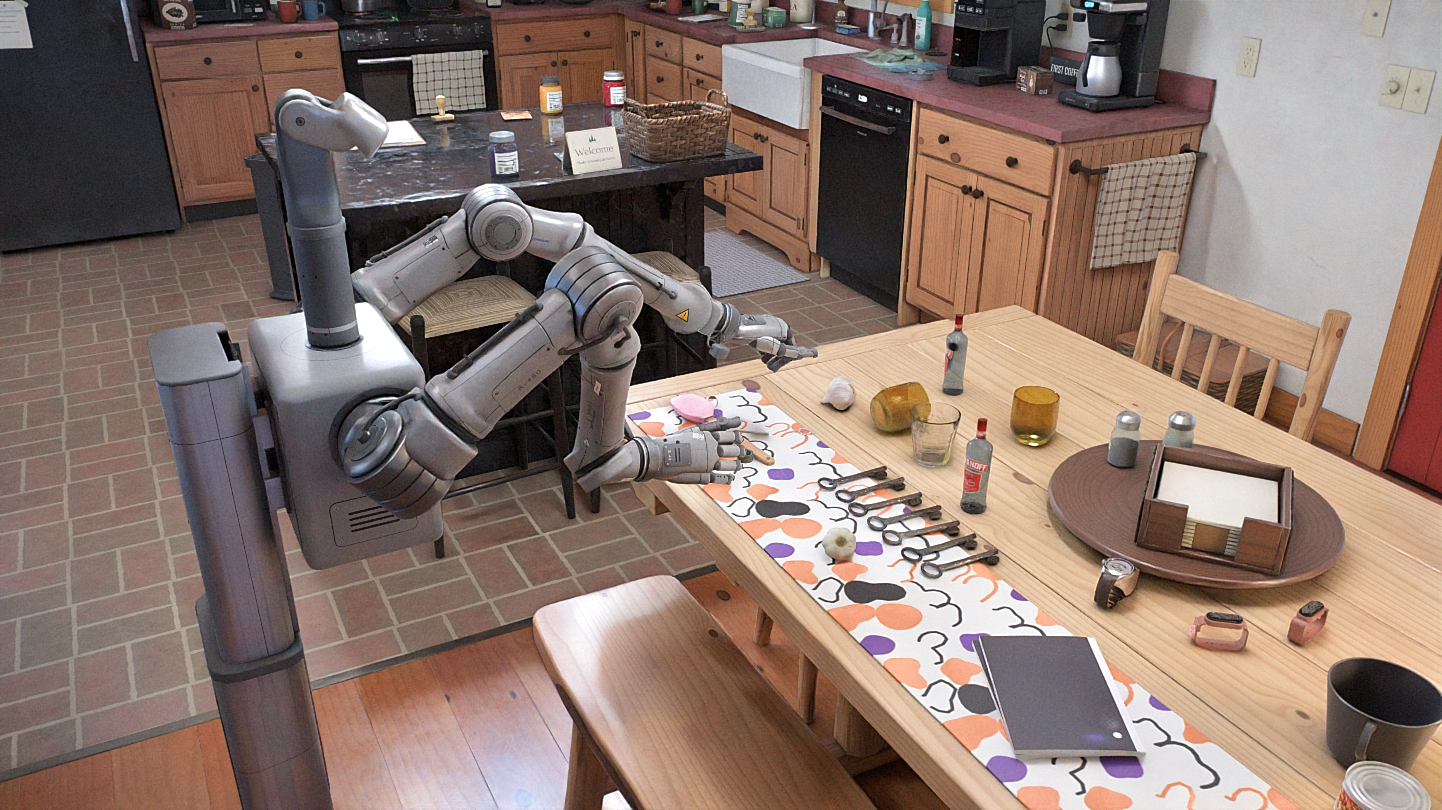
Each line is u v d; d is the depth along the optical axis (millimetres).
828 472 1903
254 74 5560
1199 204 3896
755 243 5468
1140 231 3747
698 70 5627
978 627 1527
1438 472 3344
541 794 2292
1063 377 2254
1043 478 1894
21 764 2363
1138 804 1245
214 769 2351
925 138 4135
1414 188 3236
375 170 2998
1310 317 3610
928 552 1681
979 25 4071
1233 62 3668
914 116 4168
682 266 3212
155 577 2966
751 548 1703
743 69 5129
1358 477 1900
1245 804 1246
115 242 5455
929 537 1725
